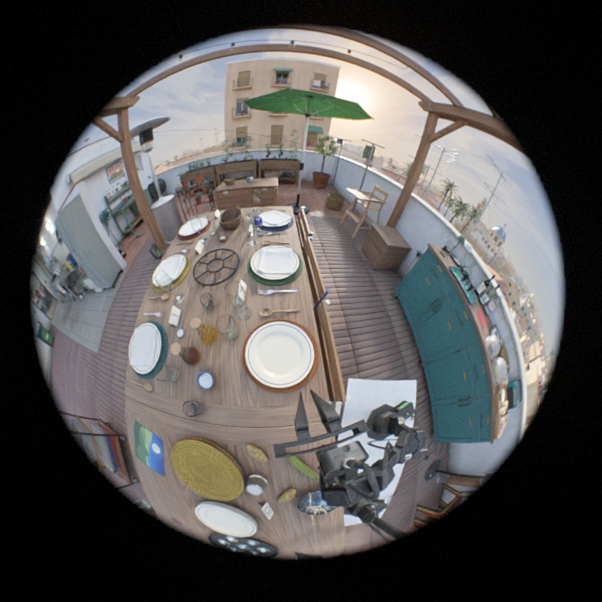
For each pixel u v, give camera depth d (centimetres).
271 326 62.4
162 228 173.5
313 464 32.2
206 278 76.5
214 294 71.3
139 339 47.9
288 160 342.3
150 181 256.4
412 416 47.3
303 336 61.2
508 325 39.1
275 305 71.4
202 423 36.9
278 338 61.0
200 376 46.9
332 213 290.5
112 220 155.8
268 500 18.4
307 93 75.8
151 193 262.7
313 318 69.4
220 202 220.0
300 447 37.0
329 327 64.2
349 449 9.0
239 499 16.2
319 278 80.2
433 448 59.0
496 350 41.1
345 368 124.7
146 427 25.5
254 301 71.5
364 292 177.0
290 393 49.9
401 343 141.0
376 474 8.2
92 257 77.3
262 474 27.1
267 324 62.4
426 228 143.8
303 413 19.2
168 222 171.8
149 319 57.2
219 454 27.8
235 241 96.1
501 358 33.9
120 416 45.2
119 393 62.1
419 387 110.3
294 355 57.6
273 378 50.7
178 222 189.8
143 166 192.6
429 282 114.8
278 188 361.1
